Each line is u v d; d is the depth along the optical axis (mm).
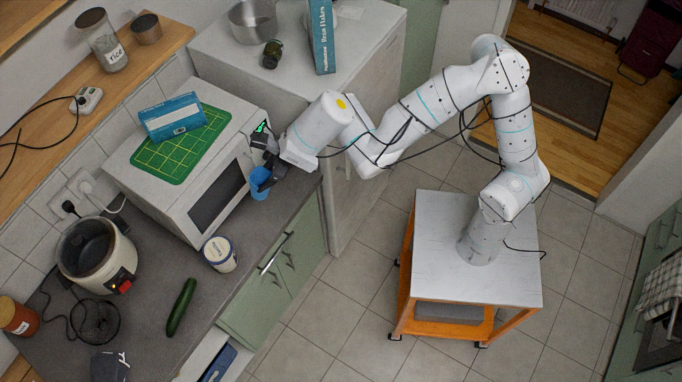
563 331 2073
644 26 2597
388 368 2034
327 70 1304
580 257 2274
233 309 1499
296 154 1032
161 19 1211
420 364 2036
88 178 1329
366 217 2458
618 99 2866
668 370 1342
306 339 2121
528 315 1471
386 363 2046
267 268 1483
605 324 2072
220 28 1461
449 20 2034
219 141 1300
